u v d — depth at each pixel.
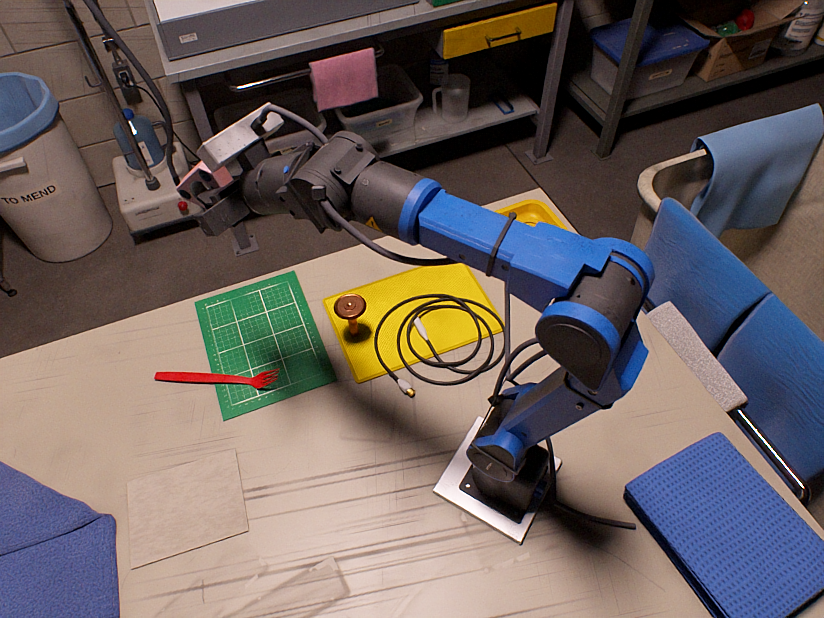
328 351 0.957
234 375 0.926
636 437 0.849
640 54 2.348
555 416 0.579
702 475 0.772
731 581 0.696
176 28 1.646
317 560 0.764
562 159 2.532
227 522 0.795
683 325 1.007
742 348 1.037
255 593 0.744
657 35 2.427
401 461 0.841
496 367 0.927
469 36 1.955
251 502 0.813
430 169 2.526
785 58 2.642
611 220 2.305
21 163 1.895
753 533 0.730
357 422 0.880
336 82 1.805
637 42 2.127
